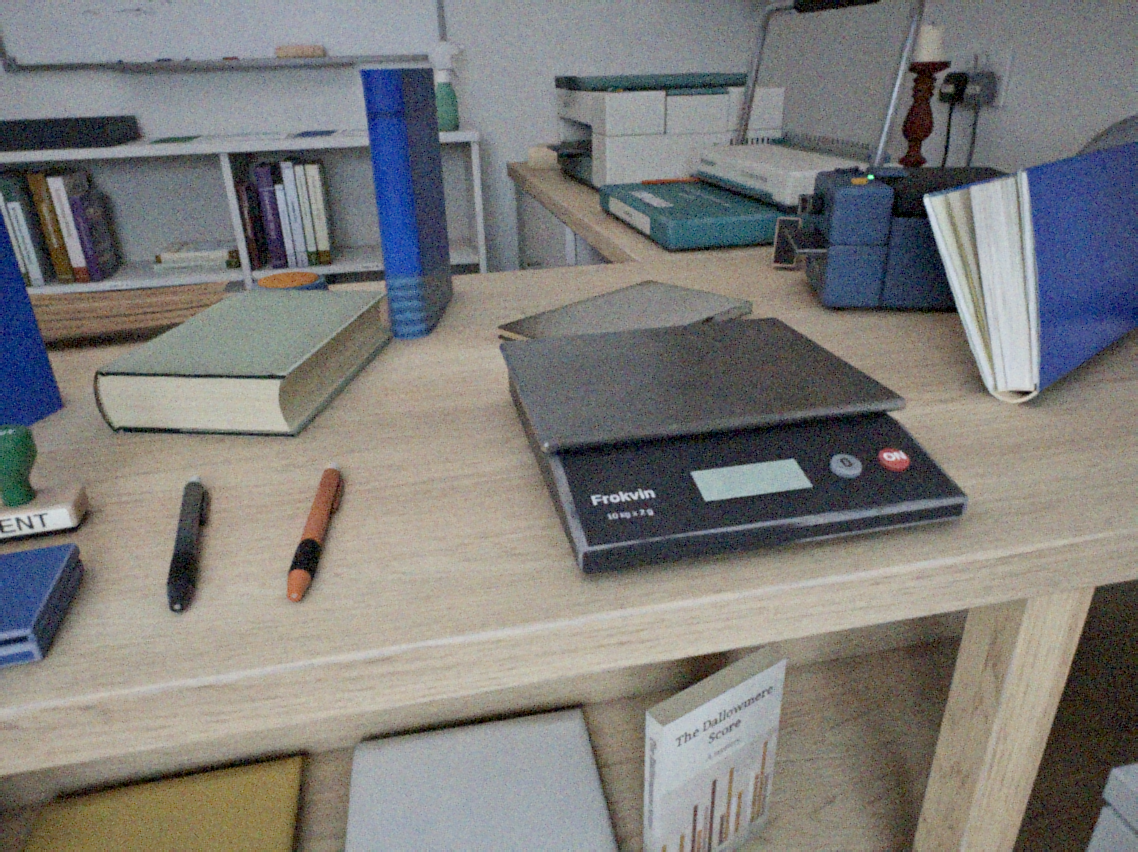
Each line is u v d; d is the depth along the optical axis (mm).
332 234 2066
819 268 826
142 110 1945
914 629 919
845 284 791
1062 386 611
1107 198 631
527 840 670
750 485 426
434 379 661
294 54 1905
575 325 747
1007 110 1296
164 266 1909
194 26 1887
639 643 384
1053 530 428
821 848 694
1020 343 573
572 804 703
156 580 407
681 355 558
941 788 546
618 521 403
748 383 507
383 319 824
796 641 887
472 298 890
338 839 715
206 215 2051
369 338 721
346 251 2095
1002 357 585
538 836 673
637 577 399
